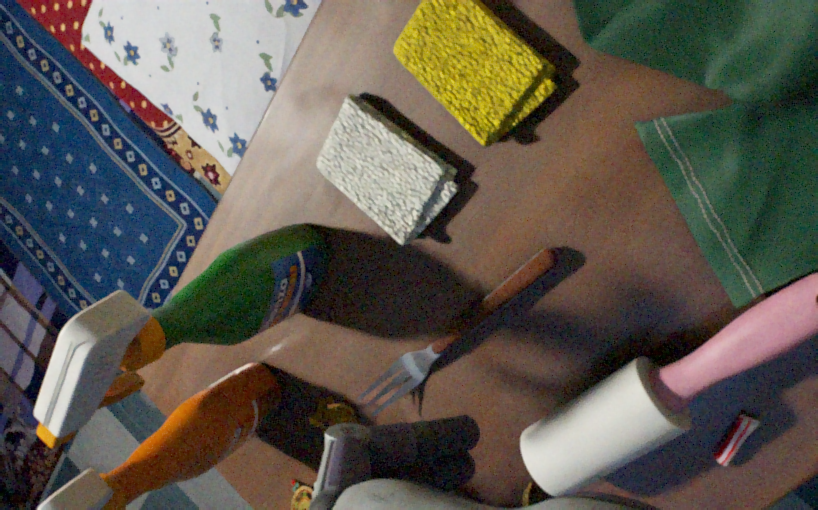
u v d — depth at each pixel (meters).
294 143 0.540
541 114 0.446
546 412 0.500
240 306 0.473
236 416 0.557
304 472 0.628
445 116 0.477
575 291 0.466
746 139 0.387
